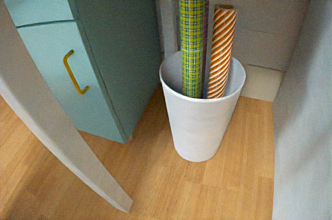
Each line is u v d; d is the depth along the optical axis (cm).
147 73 72.8
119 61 51.7
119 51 50.5
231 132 73.2
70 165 29.2
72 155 27.2
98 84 45.1
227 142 70.3
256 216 50.6
